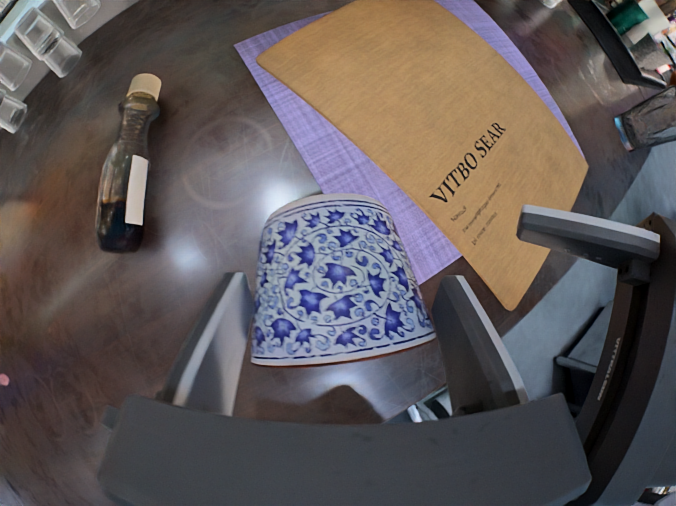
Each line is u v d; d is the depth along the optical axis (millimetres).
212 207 178
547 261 210
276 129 185
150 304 170
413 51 195
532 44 226
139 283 169
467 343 75
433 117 194
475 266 194
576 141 223
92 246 164
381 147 188
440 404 613
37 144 153
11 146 144
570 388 1385
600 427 64
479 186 197
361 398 186
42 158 155
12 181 146
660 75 338
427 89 195
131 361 166
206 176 178
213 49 180
